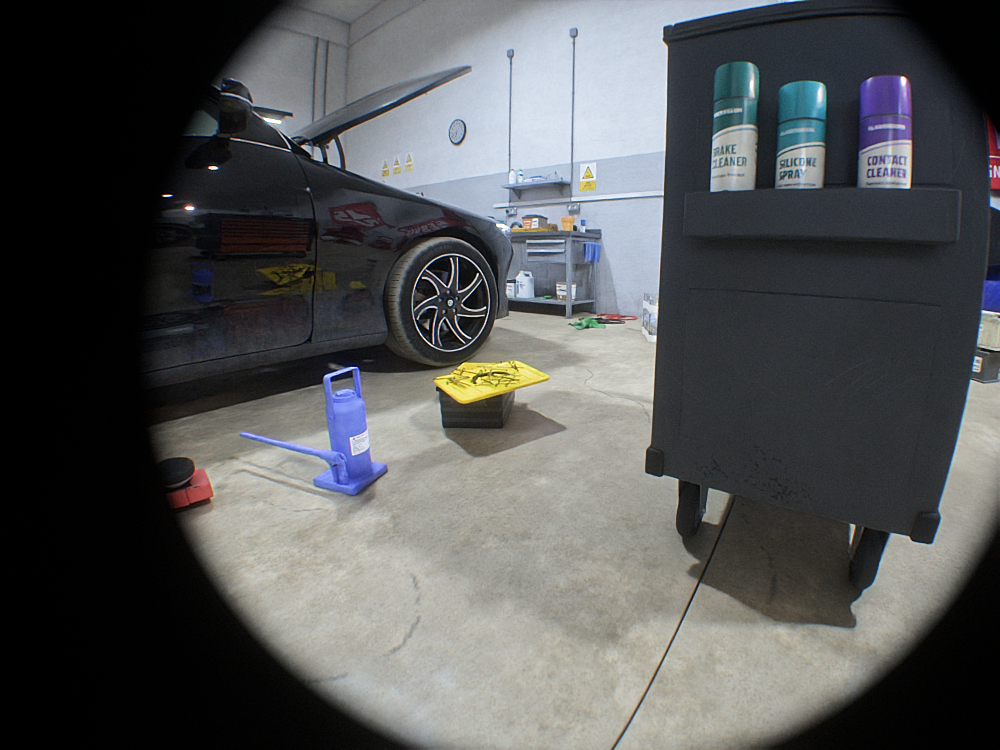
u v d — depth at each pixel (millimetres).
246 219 1184
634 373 2004
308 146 5966
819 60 506
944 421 491
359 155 6301
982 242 439
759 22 532
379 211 1622
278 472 963
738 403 641
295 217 1326
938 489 502
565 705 452
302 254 1374
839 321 547
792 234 492
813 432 586
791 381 593
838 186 523
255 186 1199
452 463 1078
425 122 5348
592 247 3920
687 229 560
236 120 1005
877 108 427
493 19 4501
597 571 702
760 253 592
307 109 5834
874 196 436
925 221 411
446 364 2026
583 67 3998
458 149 5082
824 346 563
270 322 1321
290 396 1528
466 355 2125
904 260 495
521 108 4477
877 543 595
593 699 461
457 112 5006
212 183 1077
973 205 438
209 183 1068
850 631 541
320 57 5817
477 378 1334
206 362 1147
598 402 1579
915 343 499
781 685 465
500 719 426
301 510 818
